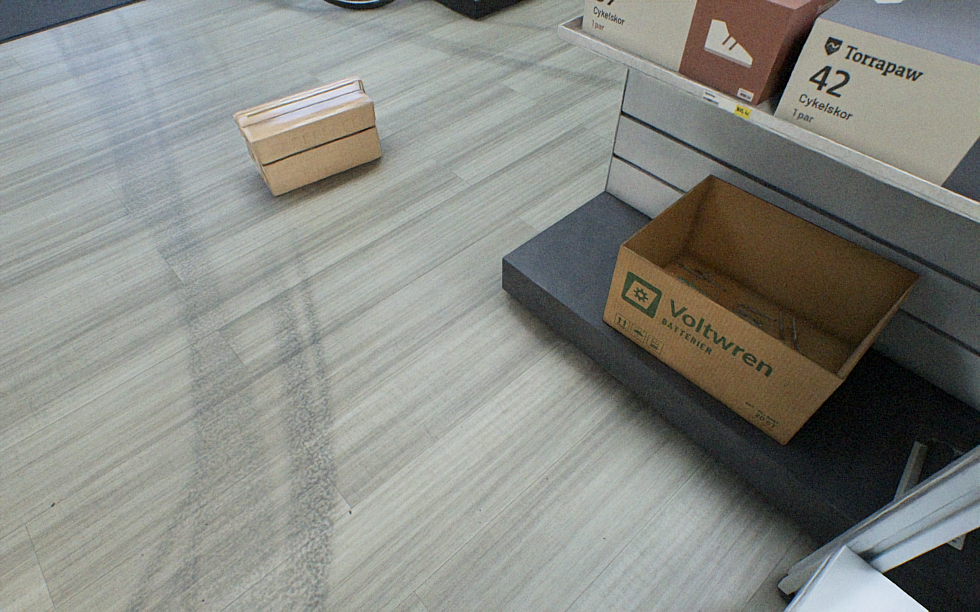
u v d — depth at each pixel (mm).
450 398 1110
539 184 1540
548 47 2053
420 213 1472
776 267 1039
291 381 1144
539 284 1138
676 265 1159
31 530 960
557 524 948
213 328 1238
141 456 1044
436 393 1118
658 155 1150
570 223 1255
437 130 1721
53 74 2004
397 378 1143
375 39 2126
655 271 890
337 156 1547
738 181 1042
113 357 1192
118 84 1947
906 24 580
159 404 1116
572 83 1884
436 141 1683
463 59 2009
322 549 930
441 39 2114
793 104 664
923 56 549
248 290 1309
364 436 1061
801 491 872
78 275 1352
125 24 2261
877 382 974
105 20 2290
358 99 1500
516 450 1036
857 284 942
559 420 1074
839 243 925
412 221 1452
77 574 913
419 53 2046
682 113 1054
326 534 945
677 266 1157
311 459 1033
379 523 955
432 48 2069
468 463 1022
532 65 1970
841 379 747
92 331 1239
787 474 876
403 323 1235
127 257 1389
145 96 1891
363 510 970
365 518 961
